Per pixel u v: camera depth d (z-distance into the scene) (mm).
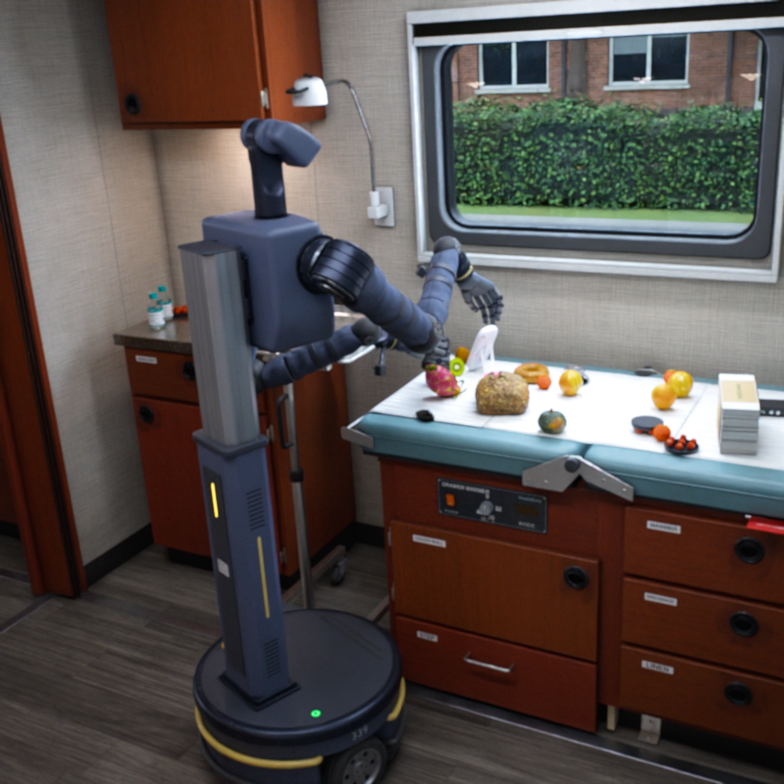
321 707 2335
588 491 2350
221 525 2233
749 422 2202
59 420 3229
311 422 3238
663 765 2457
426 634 2717
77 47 3117
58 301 3167
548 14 2640
